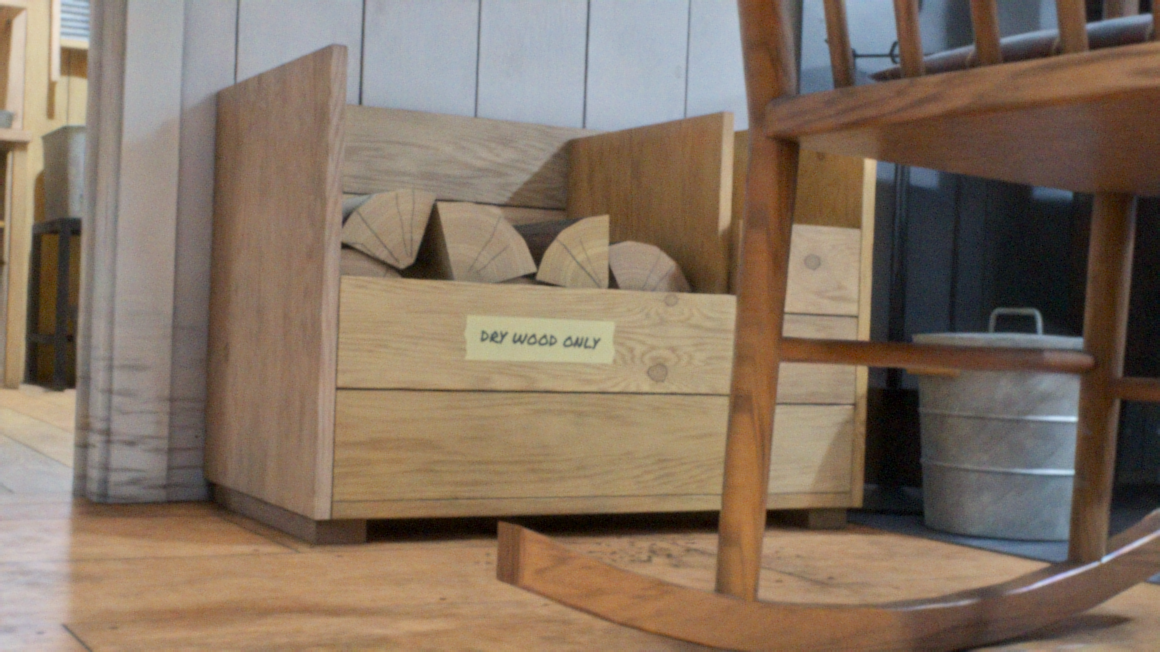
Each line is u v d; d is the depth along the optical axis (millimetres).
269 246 1888
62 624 1256
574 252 1908
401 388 1766
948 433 2026
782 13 1128
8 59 5137
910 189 2631
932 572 1717
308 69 1781
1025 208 2751
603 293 1882
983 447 1992
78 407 2109
